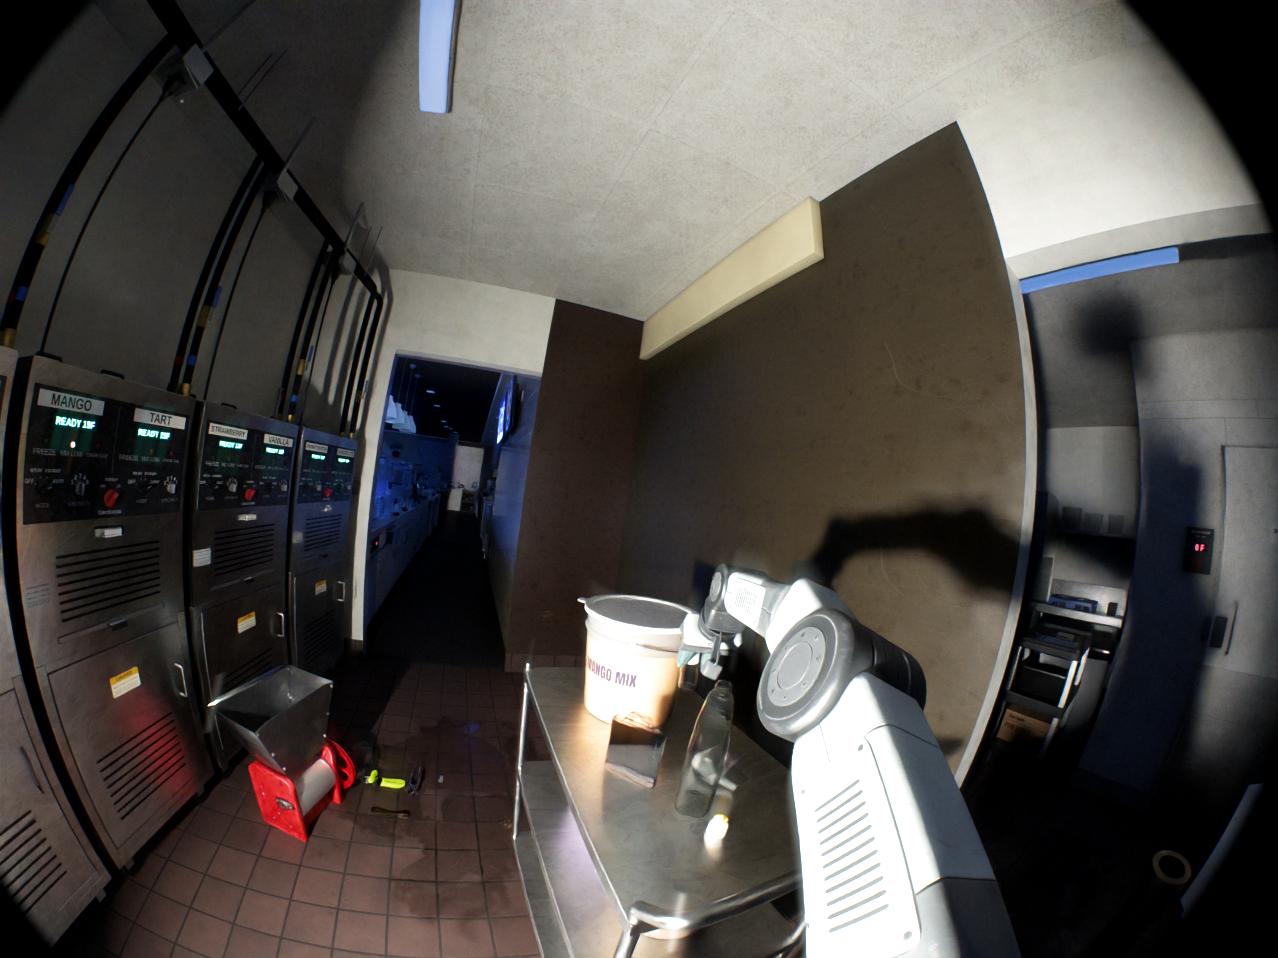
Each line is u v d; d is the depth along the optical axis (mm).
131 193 582
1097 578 2122
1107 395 1673
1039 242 539
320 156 1185
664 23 668
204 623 949
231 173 1086
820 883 120
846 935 85
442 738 1794
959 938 50
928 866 85
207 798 807
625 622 821
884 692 194
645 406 2907
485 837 1189
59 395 344
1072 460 2519
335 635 2043
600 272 2322
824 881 119
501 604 3317
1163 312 661
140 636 643
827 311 1328
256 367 1854
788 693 241
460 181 1504
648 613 931
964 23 302
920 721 181
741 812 556
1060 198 436
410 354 2454
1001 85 422
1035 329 1521
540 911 770
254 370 1842
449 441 14671
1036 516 2526
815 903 112
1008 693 1508
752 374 1761
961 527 812
